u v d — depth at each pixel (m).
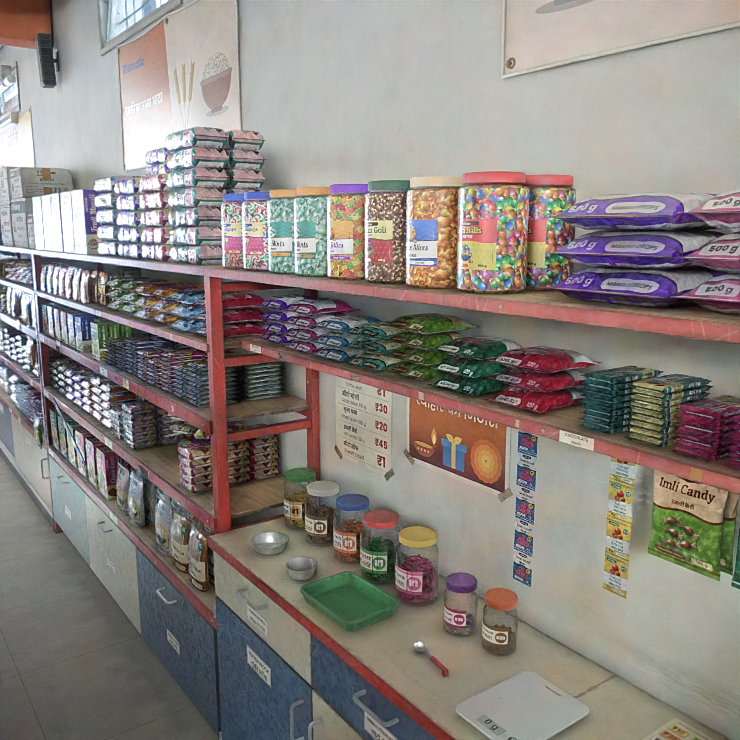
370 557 1.965
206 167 2.265
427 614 1.824
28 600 3.613
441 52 1.814
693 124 1.308
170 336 2.459
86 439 3.652
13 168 4.723
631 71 1.396
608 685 1.538
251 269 1.986
